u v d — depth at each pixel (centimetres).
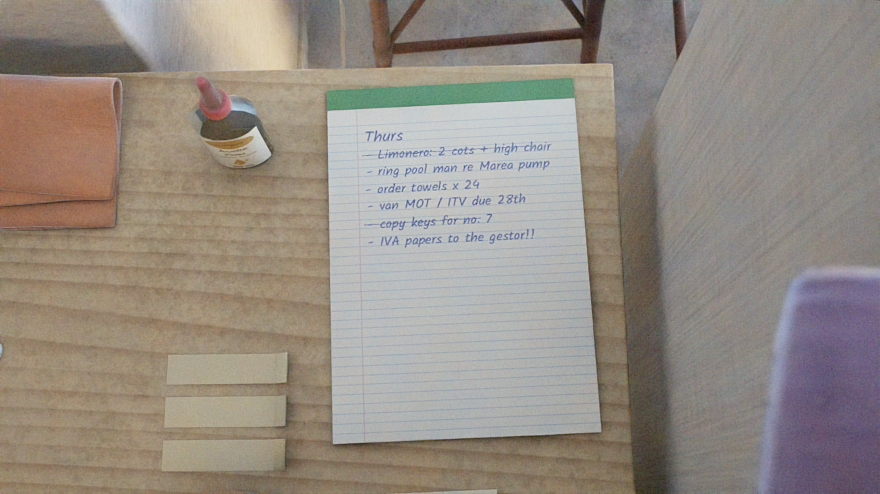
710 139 65.2
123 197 84.4
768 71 52.7
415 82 86.0
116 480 78.8
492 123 84.5
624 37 179.5
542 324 80.3
